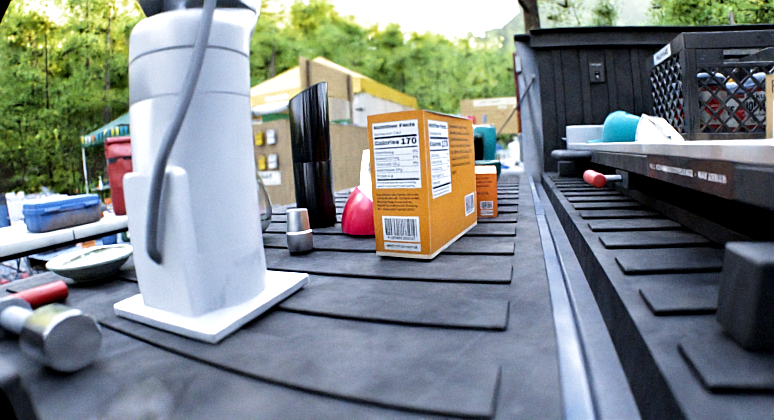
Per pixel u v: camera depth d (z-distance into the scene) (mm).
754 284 132
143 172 210
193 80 199
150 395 147
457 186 429
